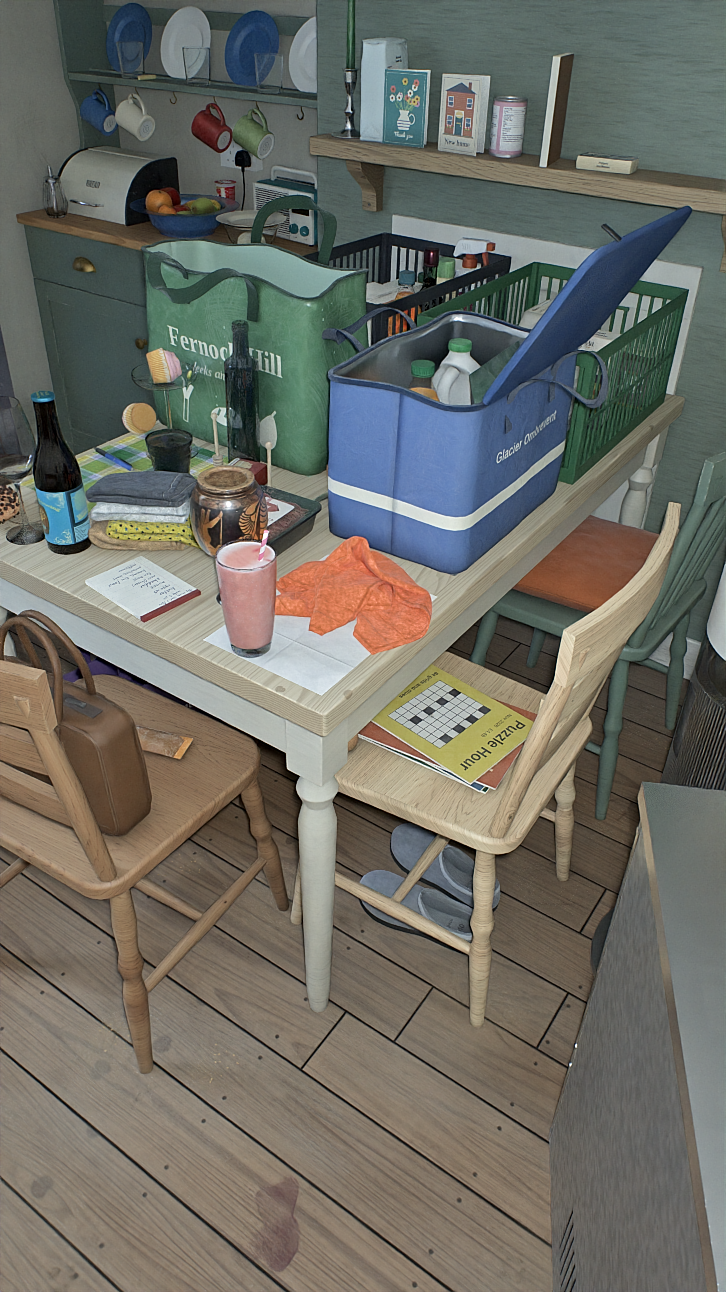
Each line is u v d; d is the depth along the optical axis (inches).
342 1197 55.72
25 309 124.19
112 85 120.63
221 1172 56.68
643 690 96.41
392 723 62.94
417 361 60.26
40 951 68.97
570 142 79.77
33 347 127.33
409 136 83.21
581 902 74.04
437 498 54.92
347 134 86.65
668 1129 32.24
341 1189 56.08
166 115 119.21
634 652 72.12
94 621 54.81
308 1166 57.11
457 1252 53.49
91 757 51.14
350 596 53.36
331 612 52.70
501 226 86.78
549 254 84.78
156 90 118.25
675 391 84.84
